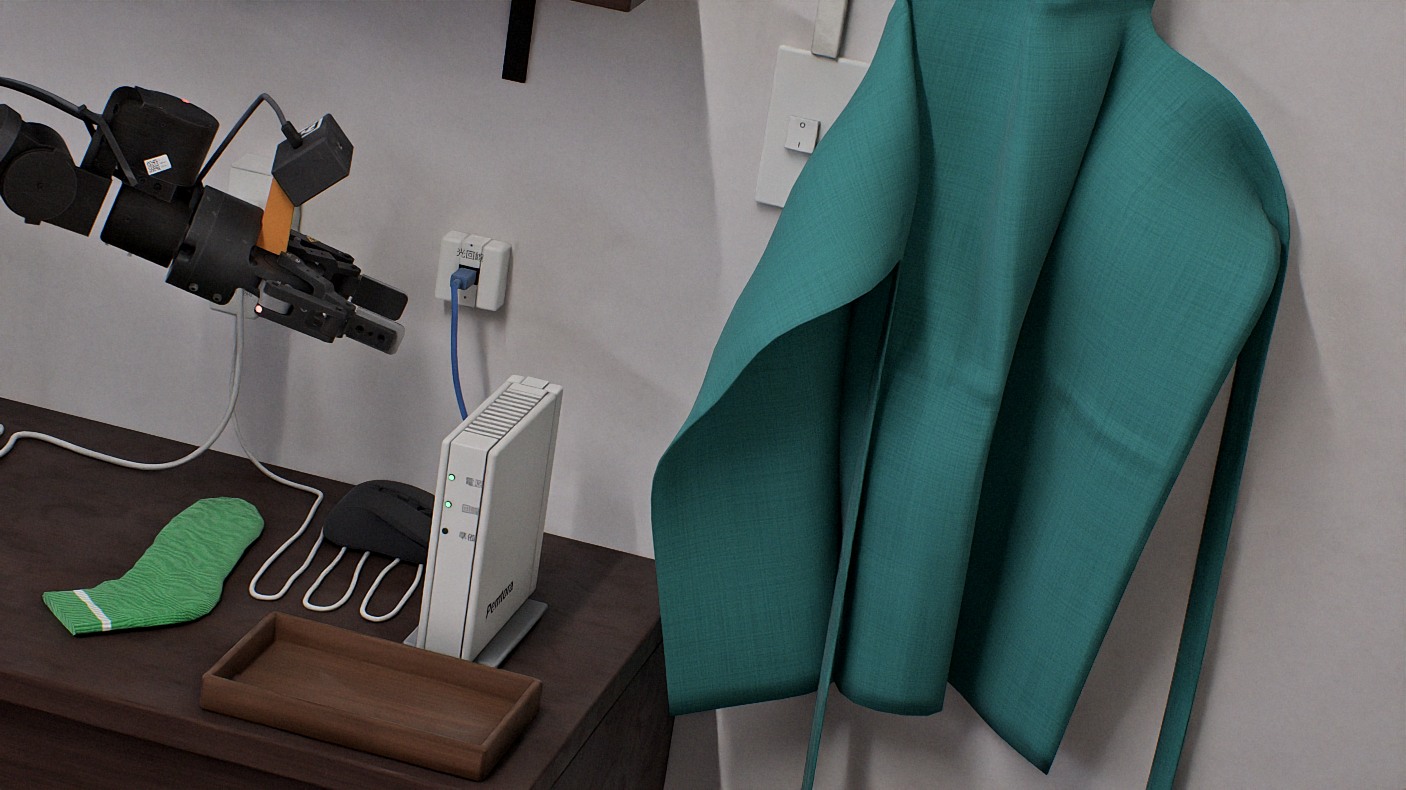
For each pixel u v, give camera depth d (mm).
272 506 2561
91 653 2289
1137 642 2512
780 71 2441
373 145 2554
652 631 2457
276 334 2626
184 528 2480
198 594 2380
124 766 2262
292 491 2593
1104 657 2522
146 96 2349
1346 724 2487
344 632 2321
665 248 2516
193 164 2356
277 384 2639
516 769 2221
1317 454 2429
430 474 2627
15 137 2311
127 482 2564
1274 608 2474
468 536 2300
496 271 2535
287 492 2590
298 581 2444
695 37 2459
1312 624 2470
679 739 2640
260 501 2567
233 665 2267
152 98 2351
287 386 2637
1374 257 2374
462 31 2506
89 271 2653
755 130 2469
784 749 2618
